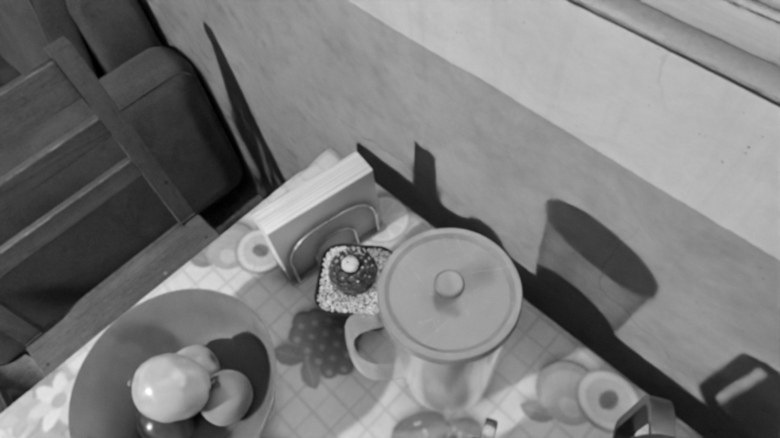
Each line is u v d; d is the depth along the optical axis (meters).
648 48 0.416
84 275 1.403
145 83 1.254
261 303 0.752
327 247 0.755
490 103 0.595
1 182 0.908
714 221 0.477
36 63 1.256
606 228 0.591
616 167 0.521
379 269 0.678
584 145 0.534
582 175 0.564
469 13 0.528
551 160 0.585
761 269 0.475
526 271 0.791
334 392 0.684
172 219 1.512
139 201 1.393
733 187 0.440
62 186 1.213
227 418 0.635
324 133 1.010
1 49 1.430
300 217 0.671
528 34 0.493
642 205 0.529
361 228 0.774
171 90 1.283
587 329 0.772
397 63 0.675
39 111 0.893
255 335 0.679
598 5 0.435
